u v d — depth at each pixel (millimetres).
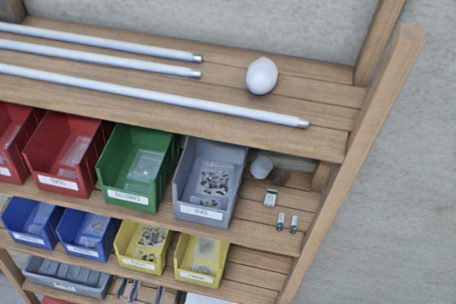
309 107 785
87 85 800
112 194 1015
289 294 1154
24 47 857
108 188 1000
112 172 1059
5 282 2227
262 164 1052
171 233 1306
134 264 1281
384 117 642
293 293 1144
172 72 823
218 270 1186
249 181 1099
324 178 1064
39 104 804
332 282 1524
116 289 1632
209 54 865
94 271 1667
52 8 915
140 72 841
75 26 915
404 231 1212
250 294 1278
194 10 842
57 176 1013
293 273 1063
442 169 1004
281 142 739
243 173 1113
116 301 1607
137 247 1358
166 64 849
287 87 814
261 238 1009
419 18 752
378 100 621
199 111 779
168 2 841
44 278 1551
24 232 1387
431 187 1057
